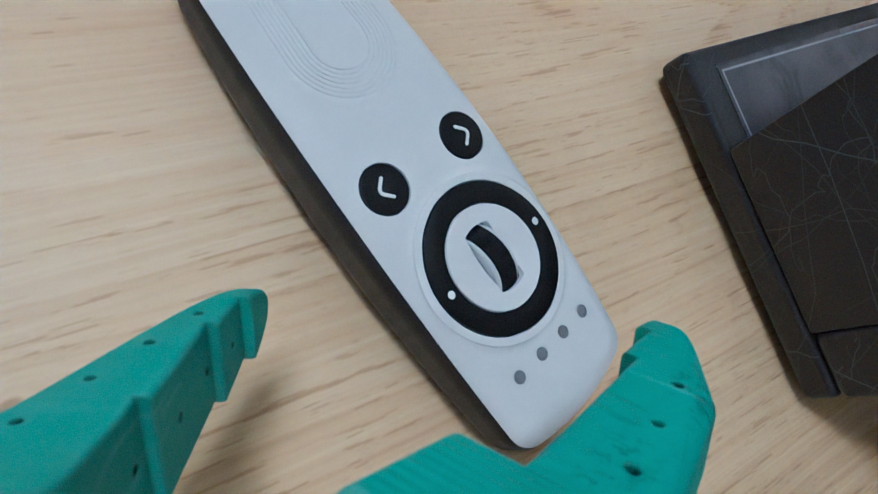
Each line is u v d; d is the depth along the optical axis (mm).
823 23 265
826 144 195
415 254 150
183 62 158
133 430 82
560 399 161
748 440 215
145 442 85
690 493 79
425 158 158
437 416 167
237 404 146
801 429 228
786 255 214
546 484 54
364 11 161
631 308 205
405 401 164
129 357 91
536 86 209
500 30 207
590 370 168
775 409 224
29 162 138
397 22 165
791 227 210
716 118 221
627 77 229
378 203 149
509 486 52
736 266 232
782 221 212
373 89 156
